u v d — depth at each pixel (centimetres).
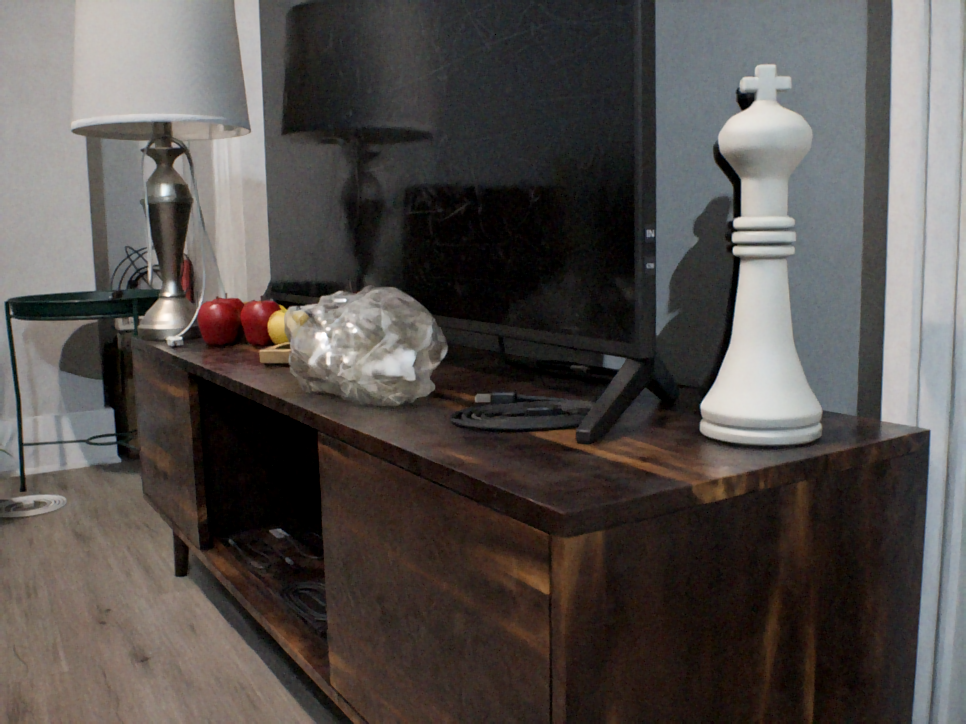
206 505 148.6
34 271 264.1
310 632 112.4
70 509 230.5
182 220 171.3
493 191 107.9
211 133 185.7
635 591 64.9
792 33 98.6
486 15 105.9
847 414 97.2
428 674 80.1
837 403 98.2
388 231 134.5
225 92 163.3
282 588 125.8
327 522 97.2
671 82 114.9
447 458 76.1
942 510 86.0
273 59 173.5
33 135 260.0
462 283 116.4
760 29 102.2
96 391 276.9
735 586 70.5
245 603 126.7
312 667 105.7
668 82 115.3
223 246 270.5
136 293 268.3
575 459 74.8
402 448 80.3
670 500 65.7
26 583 180.0
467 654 73.7
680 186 115.3
